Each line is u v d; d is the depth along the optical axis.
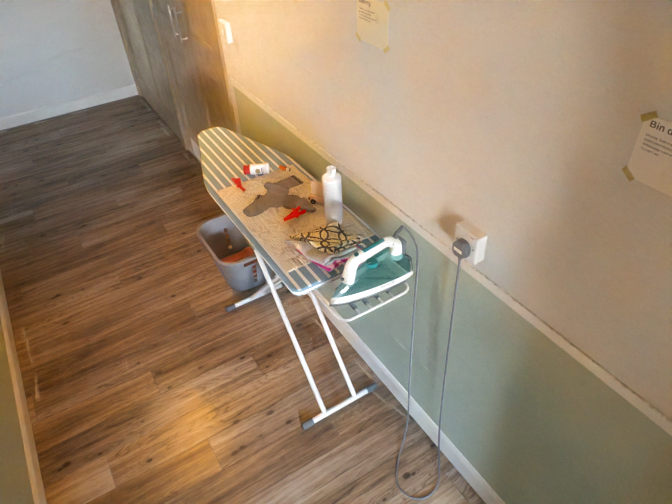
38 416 2.292
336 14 1.594
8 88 4.329
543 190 1.156
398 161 1.604
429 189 1.520
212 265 3.003
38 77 4.401
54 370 2.480
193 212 3.410
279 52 2.029
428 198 1.541
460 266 1.519
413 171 1.556
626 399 1.167
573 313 1.216
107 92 4.741
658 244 0.969
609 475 1.317
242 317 2.685
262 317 2.679
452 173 1.403
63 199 3.595
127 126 4.398
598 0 0.895
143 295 2.841
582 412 1.316
